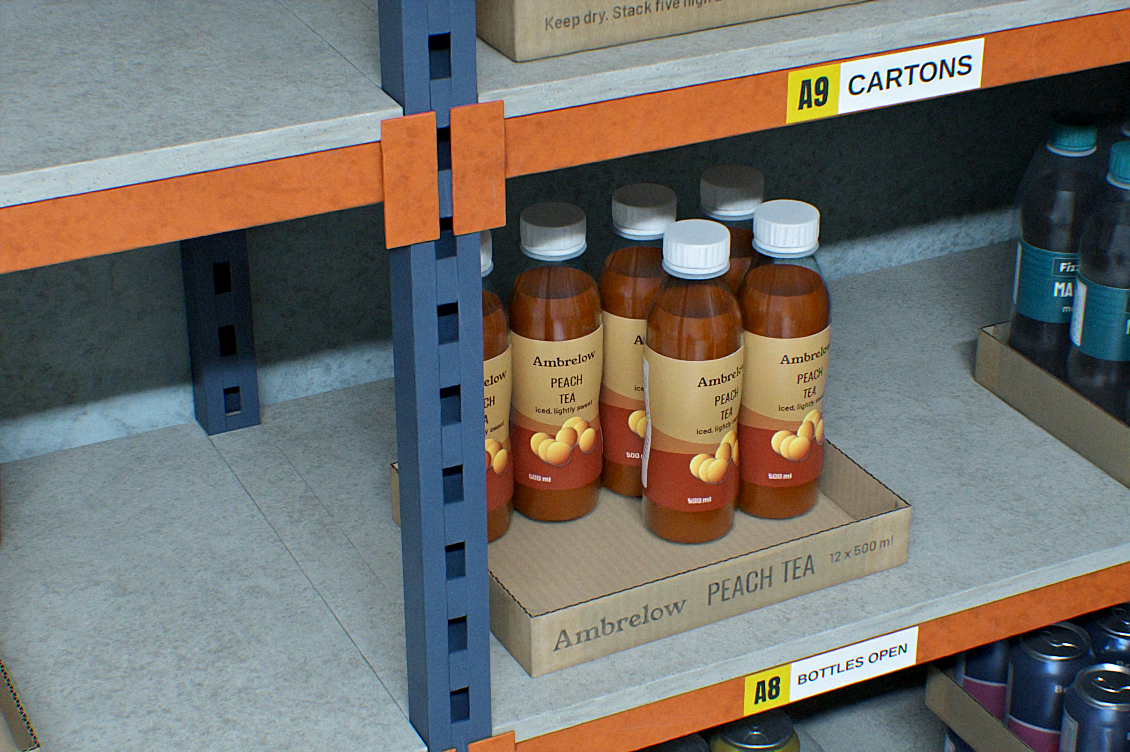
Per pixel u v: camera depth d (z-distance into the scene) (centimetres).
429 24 112.8
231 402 169.2
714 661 140.8
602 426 155.7
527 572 149.2
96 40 123.1
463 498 126.4
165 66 119.5
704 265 143.0
